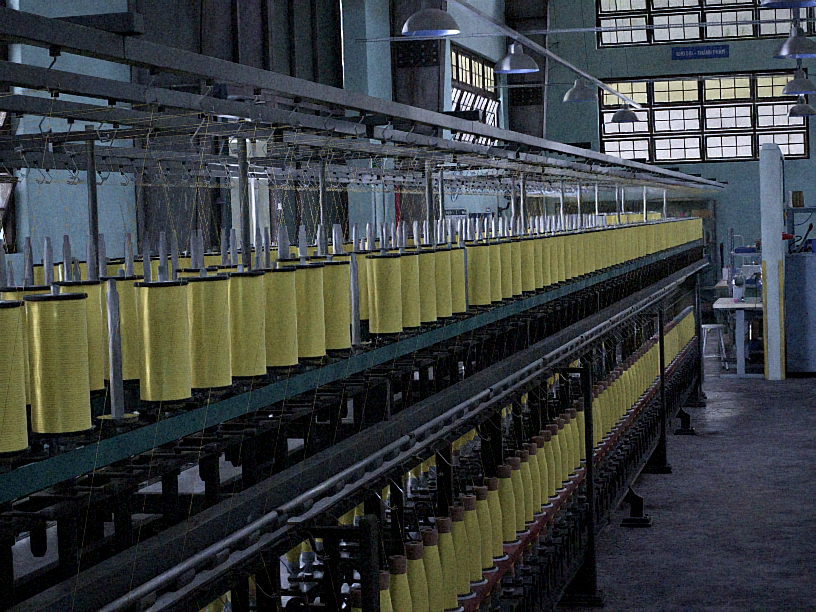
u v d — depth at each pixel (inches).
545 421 376.13
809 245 638.68
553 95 996.91
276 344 110.21
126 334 103.97
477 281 177.49
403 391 146.75
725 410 527.56
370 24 608.35
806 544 314.41
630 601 273.90
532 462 228.38
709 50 970.80
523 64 557.59
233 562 123.38
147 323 90.77
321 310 117.41
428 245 184.24
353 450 121.42
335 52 607.00
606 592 281.07
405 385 146.58
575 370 271.56
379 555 172.90
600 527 289.26
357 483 158.58
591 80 760.55
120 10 386.17
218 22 486.51
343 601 235.48
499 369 178.52
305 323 116.67
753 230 971.16
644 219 474.83
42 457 91.37
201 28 385.73
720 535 326.36
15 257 332.72
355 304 130.66
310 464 112.36
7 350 71.65
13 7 336.58
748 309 623.02
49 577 95.54
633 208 987.29
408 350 144.78
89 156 140.84
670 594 277.80
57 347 77.72
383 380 133.85
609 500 309.93
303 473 109.44
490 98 840.20
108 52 63.54
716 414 518.19
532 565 229.26
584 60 990.60
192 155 172.24
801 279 615.80
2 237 340.64
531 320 205.07
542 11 880.49
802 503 357.92
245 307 103.64
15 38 56.59
